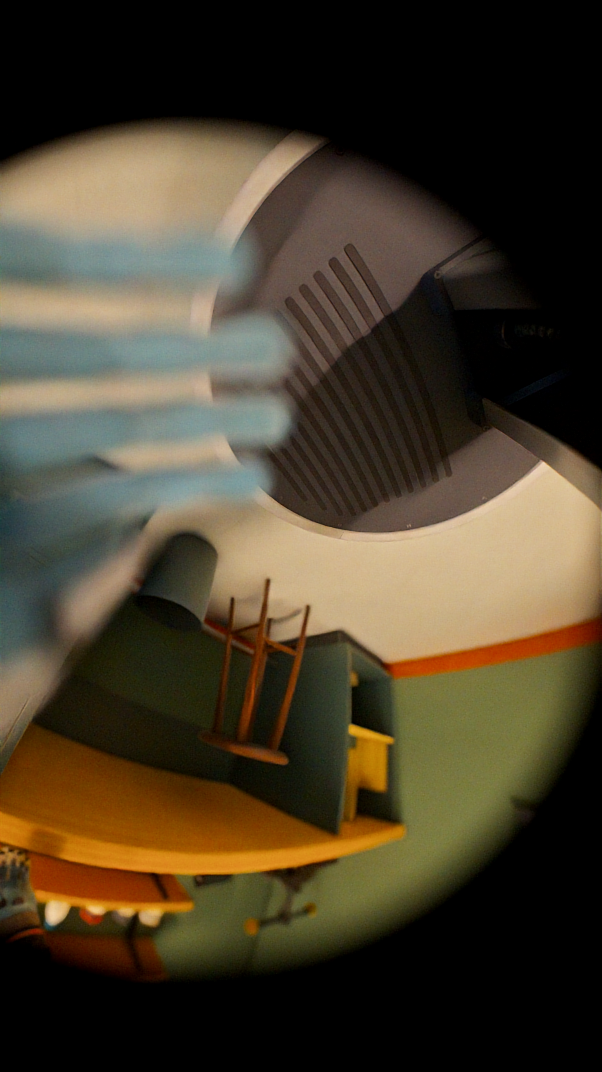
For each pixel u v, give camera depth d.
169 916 0.568
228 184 0.196
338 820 0.533
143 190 0.219
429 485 0.252
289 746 0.877
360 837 0.495
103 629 1.090
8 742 0.304
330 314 0.171
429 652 0.964
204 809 0.565
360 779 0.836
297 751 0.832
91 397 0.582
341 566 0.756
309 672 1.045
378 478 0.276
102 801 0.411
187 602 0.707
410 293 0.129
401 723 0.926
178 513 0.831
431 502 0.266
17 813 0.244
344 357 0.195
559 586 0.425
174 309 0.376
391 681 1.068
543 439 0.092
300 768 0.769
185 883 0.677
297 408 0.254
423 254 0.103
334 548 0.711
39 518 0.051
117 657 1.066
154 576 0.770
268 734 1.005
